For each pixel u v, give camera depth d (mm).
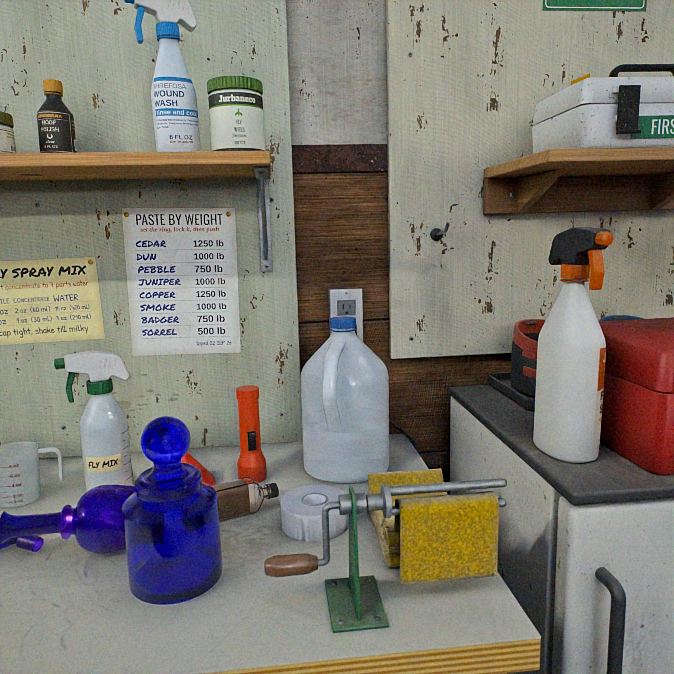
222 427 1125
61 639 603
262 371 1114
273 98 1029
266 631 606
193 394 1107
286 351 1112
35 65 979
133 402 1097
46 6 965
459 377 1183
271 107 1031
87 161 819
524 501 806
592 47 1075
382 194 1100
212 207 1050
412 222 1095
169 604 655
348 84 1058
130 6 979
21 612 649
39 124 922
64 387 1078
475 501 631
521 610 628
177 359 1092
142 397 1097
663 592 707
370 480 837
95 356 894
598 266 698
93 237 1037
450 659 581
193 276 1068
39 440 1090
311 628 609
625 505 683
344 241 1108
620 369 757
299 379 1125
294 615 630
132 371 1087
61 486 975
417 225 1097
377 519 775
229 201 1052
